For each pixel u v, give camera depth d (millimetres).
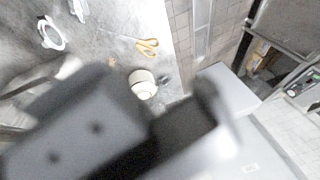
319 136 1466
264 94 1457
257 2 1188
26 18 250
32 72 298
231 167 1650
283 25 990
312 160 1373
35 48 300
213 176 1655
